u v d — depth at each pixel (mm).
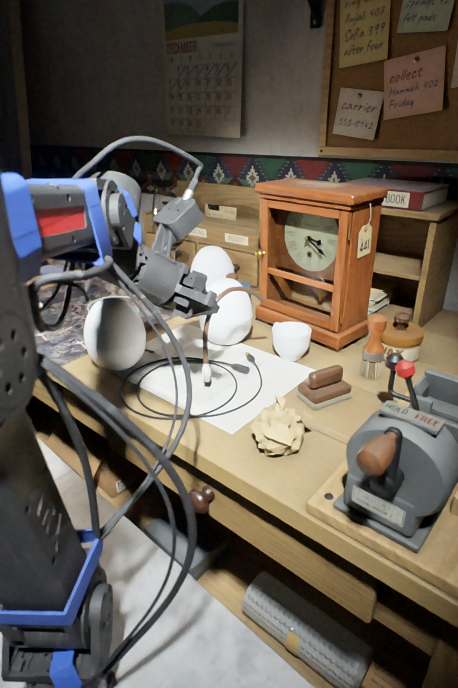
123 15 1225
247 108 1082
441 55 784
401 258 902
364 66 872
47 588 313
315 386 630
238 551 1080
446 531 425
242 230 1039
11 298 223
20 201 261
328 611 946
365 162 947
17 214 259
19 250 262
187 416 454
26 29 1517
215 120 1141
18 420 262
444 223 783
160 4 1129
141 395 671
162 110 1257
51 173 1735
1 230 214
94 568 366
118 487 1238
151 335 855
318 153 992
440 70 793
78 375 727
